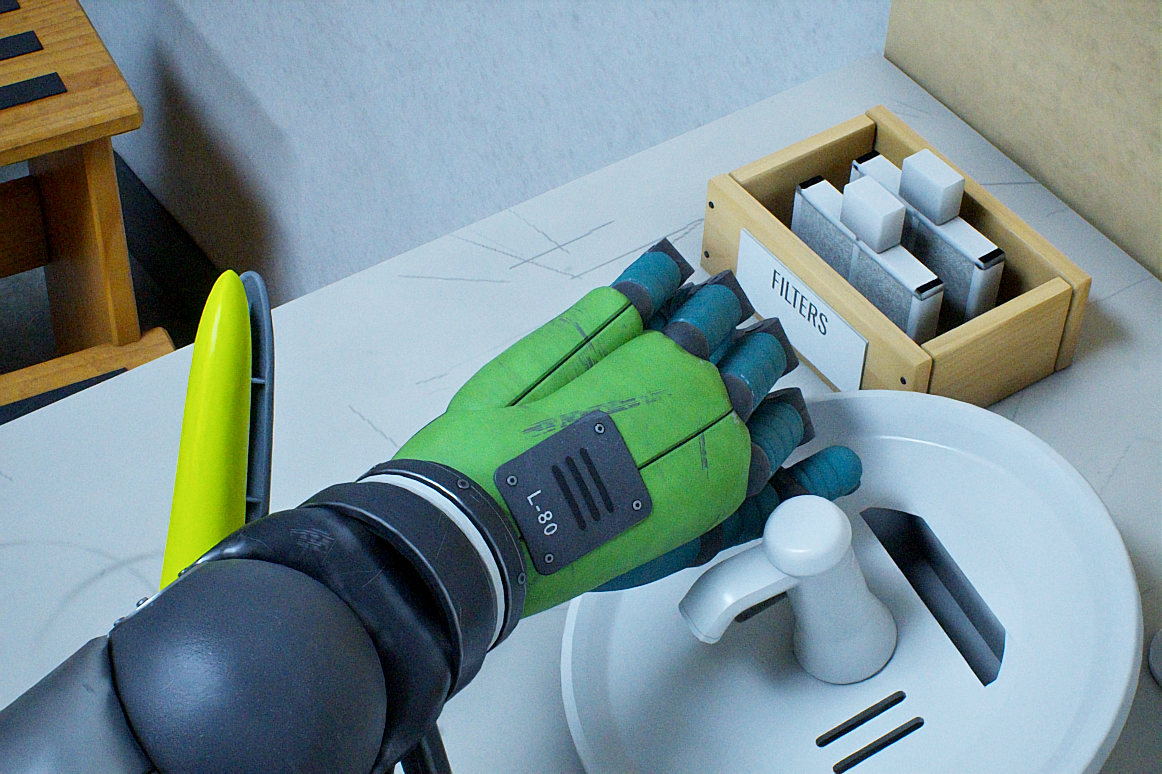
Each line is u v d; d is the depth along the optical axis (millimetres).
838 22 1110
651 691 781
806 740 756
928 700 753
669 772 762
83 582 825
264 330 756
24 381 1710
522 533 674
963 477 796
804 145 932
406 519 636
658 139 1289
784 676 772
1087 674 743
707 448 702
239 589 596
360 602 633
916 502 796
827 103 1022
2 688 792
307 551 632
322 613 601
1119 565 752
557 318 703
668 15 1230
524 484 674
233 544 629
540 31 1350
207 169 1888
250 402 723
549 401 688
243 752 581
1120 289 948
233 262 1924
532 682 803
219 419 710
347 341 911
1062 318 890
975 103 1011
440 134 1511
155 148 1972
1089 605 757
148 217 2031
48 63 1627
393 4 1492
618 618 800
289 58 1663
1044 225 973
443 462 673
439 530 638
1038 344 892
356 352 907
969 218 919
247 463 724
